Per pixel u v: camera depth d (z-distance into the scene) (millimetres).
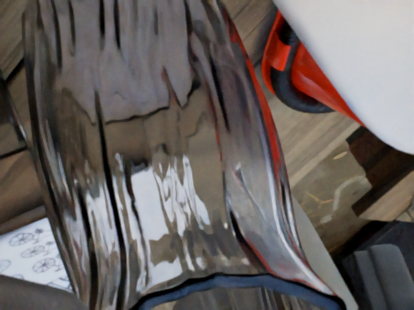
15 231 680
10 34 534
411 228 3581
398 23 252
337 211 3544
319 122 770
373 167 1767
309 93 678
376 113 290
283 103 693
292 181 838
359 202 1702
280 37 630
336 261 3956
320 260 2610
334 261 3946
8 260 713
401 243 3603
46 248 722
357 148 1794
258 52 653
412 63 273
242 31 625
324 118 768
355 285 210
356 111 286
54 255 738
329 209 3498
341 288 2591
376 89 277
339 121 783
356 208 1705
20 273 736
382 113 292
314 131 779
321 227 3604
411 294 192
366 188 3484
